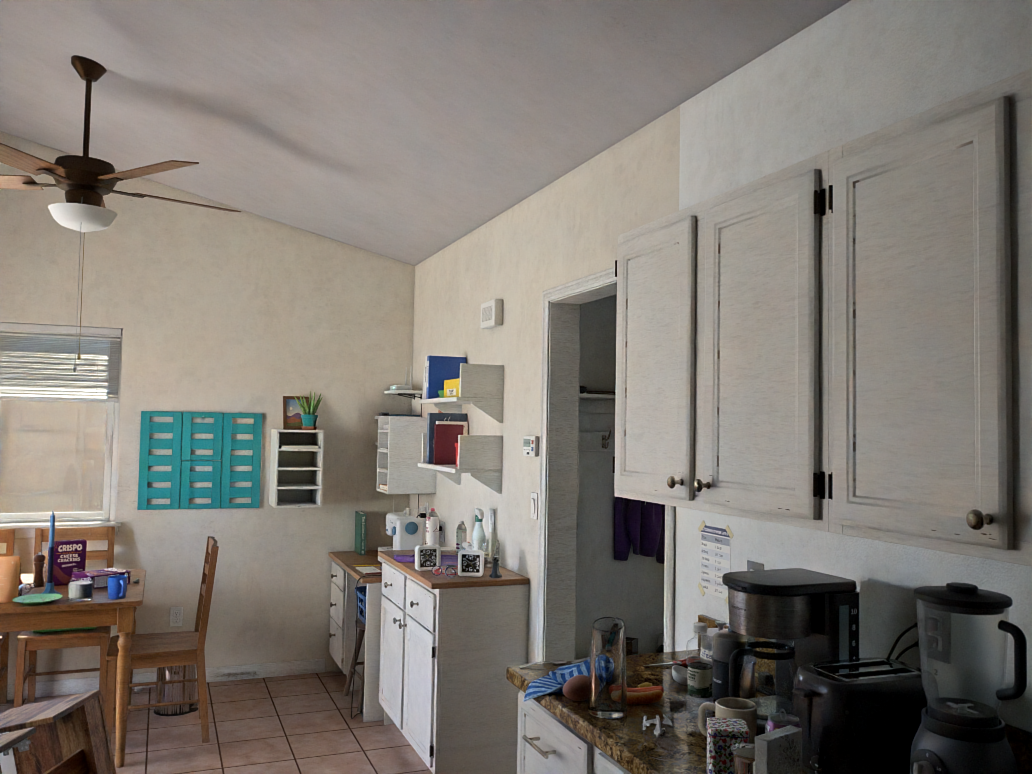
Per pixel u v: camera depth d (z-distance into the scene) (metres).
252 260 5.399
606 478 4.240
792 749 1.442
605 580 4.218
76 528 4.927
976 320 1.389
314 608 5.461
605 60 2.656
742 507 1.928
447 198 4.270
